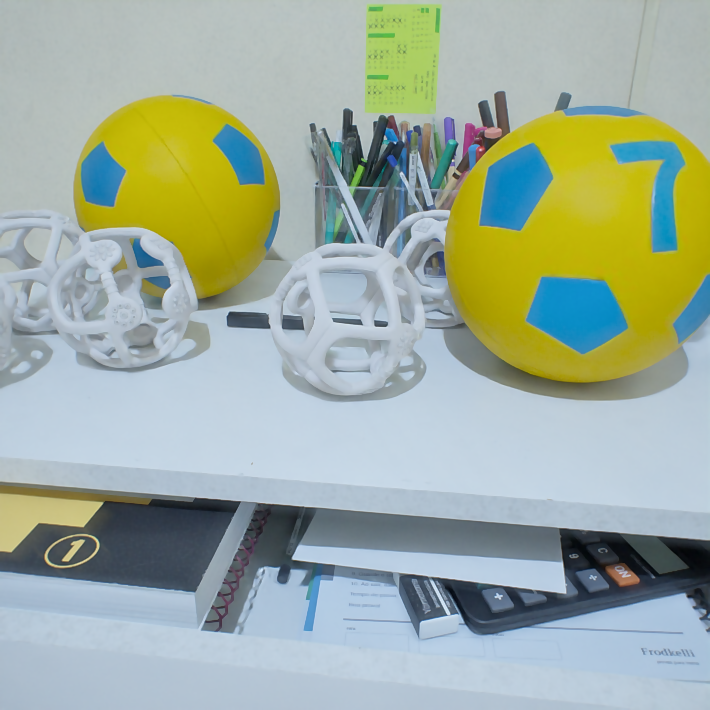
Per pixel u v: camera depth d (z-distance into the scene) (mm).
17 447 350
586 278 346
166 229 499
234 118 545
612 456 351
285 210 730
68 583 301
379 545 371
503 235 365
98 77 699
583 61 639
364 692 246
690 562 362
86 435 363
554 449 357
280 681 249
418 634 326
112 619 307
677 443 365
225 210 510
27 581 304
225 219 513
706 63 627
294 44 663
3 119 728
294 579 399
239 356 474
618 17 621
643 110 649
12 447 350
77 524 336
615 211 339
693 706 235
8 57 702
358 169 653
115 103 707
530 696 238
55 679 264
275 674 248
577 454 352
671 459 349
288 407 399
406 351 389
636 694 239
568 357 380
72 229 497
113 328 408
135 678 258
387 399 411
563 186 348
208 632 263
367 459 344
